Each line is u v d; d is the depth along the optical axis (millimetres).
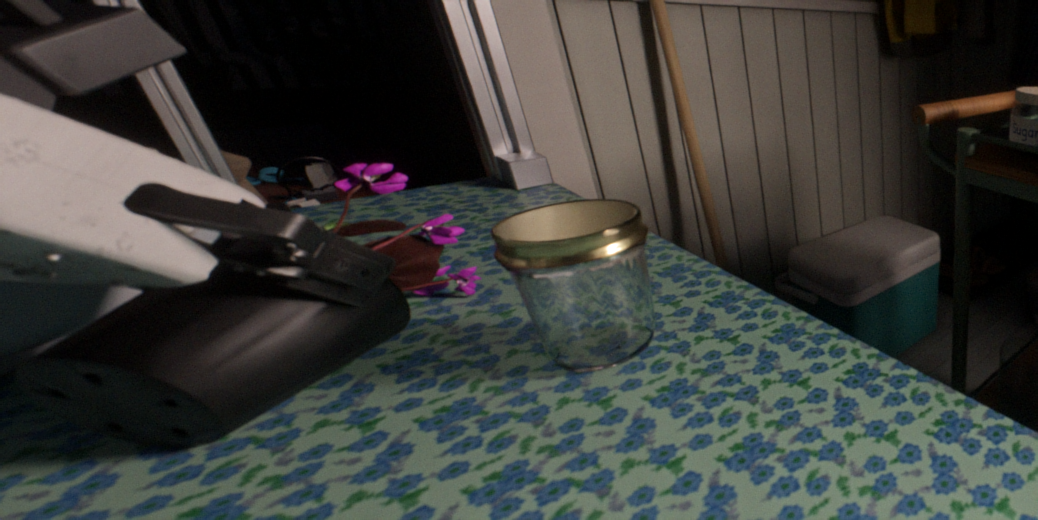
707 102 1173
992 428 316
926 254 1482
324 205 535
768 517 252
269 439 272
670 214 1169
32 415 276
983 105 707
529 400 310
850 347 379
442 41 840
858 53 1492
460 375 325
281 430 278
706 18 1125
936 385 348
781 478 273
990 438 308
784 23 1278
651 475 269
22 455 254
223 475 252
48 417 275
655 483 265
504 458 272
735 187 1283
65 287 288
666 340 372
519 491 255
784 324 400
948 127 1928
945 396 339
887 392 338
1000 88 2150
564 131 921
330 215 516
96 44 221
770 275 1437
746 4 1169
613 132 1035
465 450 275
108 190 209
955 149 1999
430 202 561
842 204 1596
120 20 227
